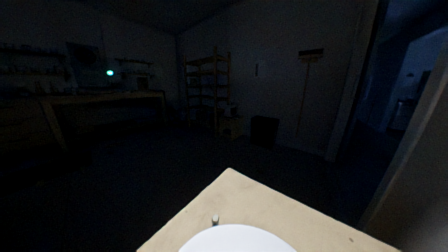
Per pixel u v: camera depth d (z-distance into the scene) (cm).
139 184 111.7
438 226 25.1
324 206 90.7
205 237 5.0
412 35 200.2
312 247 15.8
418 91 248.4
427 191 29.5
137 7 196.0
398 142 201.5
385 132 253.3
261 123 181.8
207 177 125.2
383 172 126.1
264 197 24.5
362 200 93.8
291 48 159.0
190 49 289.3
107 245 64.3
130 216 81.9
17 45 136.6
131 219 79.9
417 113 36.0
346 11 117.0
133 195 99.3
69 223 73.6
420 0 150.6
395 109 251.2
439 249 23.8
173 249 15.7
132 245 65.4
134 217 81.4
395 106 252.7
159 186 110.8
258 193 25.5
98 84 199.4
